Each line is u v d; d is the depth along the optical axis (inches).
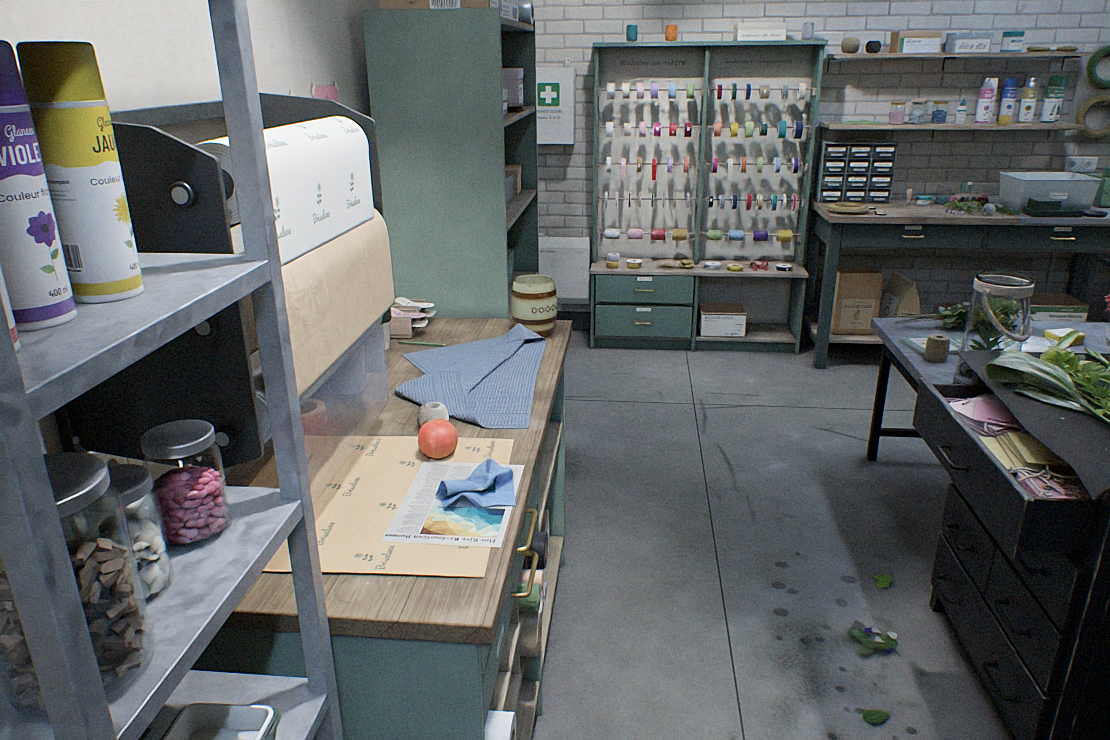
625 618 101.80
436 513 58.22
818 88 175.74
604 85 186.05
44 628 23.99
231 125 35.10
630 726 85.38
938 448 81.92
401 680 49.34
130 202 42.23
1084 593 68.63
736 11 178.96
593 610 103.32
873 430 138.56
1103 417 72.59
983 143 183.43
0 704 28.57
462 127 94.96
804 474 136.34
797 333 189.22
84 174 29.16
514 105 111.35
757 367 183.24
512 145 126.73
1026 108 170.84
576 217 198.86
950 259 193.30
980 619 86.62
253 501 41.55
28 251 26.91
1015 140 182.60
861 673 92.41
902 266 195.12
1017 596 78.57
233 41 33.84
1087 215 165.23
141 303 30.67
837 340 180.69
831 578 109.21
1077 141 181.41
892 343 123.07
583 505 127.52
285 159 48.49
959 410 86.36
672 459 141.80
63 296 28.23
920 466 138.64
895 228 169.52
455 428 66.25
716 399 166.39
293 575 43.42
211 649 50.00
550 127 186.07
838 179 181.15
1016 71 177.57
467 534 55.62
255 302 37.96
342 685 49.96
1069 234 166.41
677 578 109.50
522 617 69.70
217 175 41.24
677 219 195.24
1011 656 79.44
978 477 75.74
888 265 195.37
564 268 199.75
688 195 187.08
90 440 47.77
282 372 39.13
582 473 137.31
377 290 64.53
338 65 89.19
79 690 25.00
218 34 33.80
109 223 30.12
